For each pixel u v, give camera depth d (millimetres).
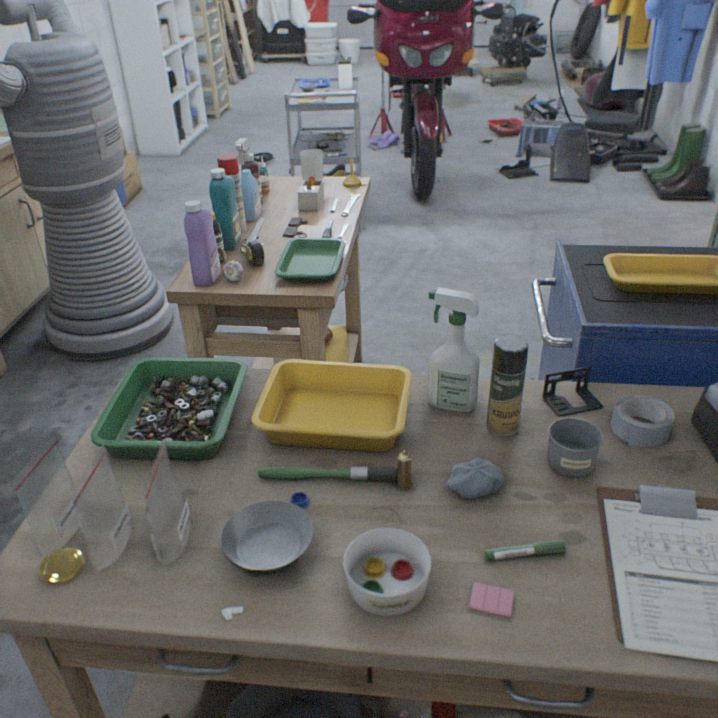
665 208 4545
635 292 1626
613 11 4940
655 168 5014
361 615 1044
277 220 2359
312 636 1017
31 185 2845
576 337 1550
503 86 7599
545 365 1974
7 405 2947
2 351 3312
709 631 999
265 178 2567
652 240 4136
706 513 1188
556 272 1851
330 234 2191
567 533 1166
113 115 2891
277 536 1165
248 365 3146
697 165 4691
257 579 1106
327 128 4655
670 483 1256
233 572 1119
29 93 2628
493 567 1111
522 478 1279
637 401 1399
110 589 1098
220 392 1525
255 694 1557
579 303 1574
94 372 3137
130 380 1497
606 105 6430
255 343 2047
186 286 1969
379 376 1498
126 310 3183
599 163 5274
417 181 4825
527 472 1292
